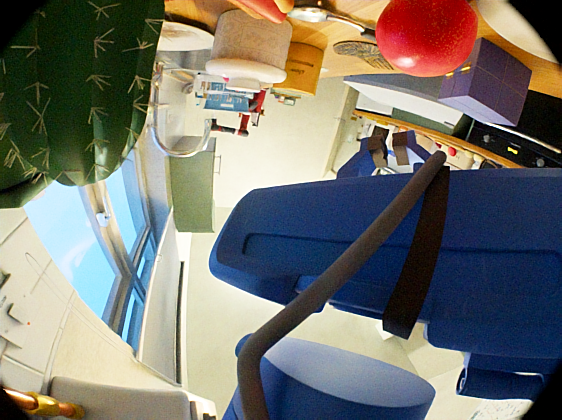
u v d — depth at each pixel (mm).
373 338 1846
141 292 1006
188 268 2326
